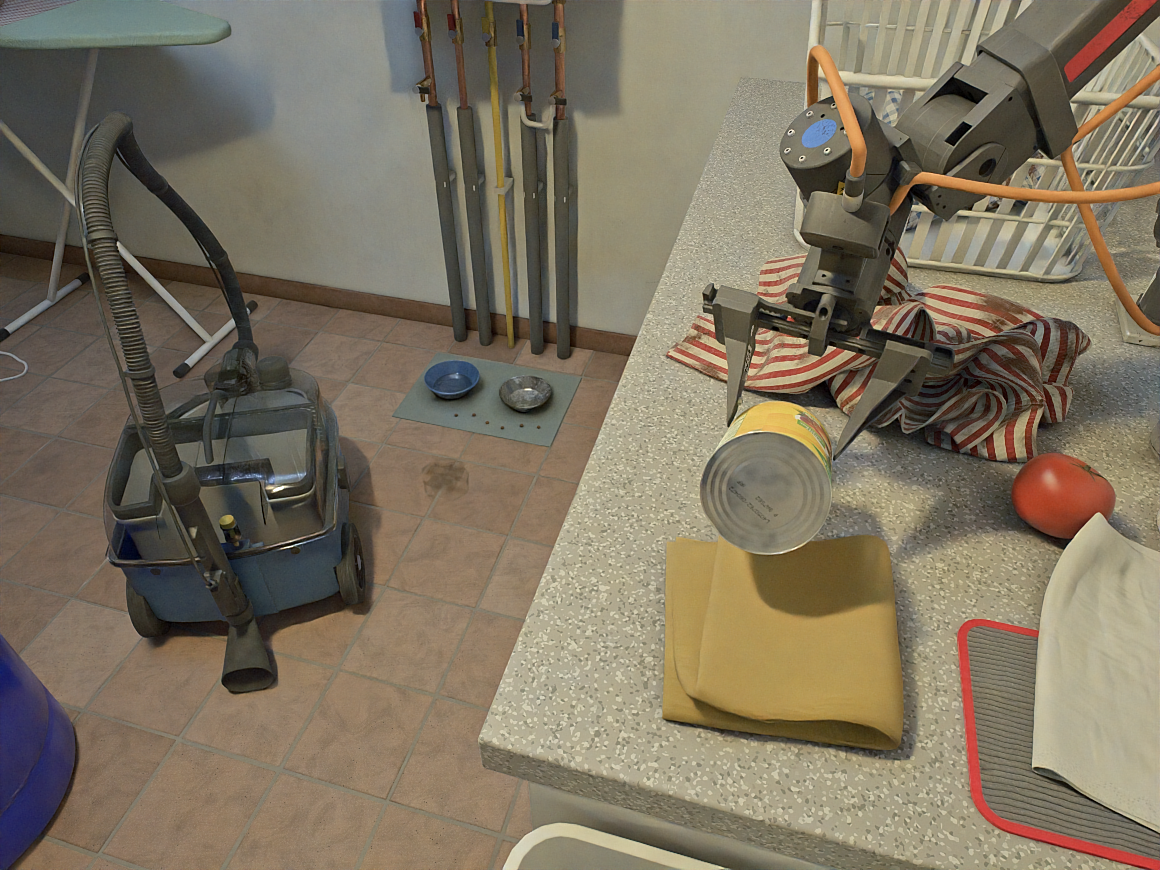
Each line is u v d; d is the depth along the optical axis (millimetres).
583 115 1882
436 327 2404
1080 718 465
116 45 1665
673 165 1900
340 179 2184
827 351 661
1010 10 1472
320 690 1496
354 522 1813
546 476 1928
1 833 1210
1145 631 515
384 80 1962
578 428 2058
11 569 1710
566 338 2234
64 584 1680
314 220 2299
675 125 1837
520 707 480
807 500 460
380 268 2347
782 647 485
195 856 1276
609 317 2236
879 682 455
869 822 430
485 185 2073
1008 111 513
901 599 540
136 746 1413
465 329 2330
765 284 818
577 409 2116
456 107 1956
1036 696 474
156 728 1438
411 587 1675
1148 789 436
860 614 487
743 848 460
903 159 522
